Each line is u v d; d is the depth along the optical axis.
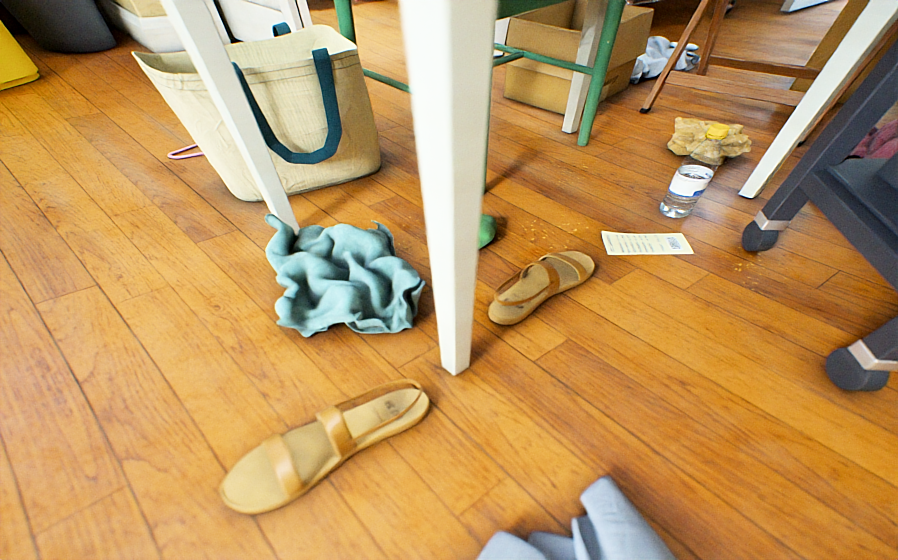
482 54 0.321
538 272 0.855
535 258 0.905
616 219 1.005
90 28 1.636
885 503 0.576
